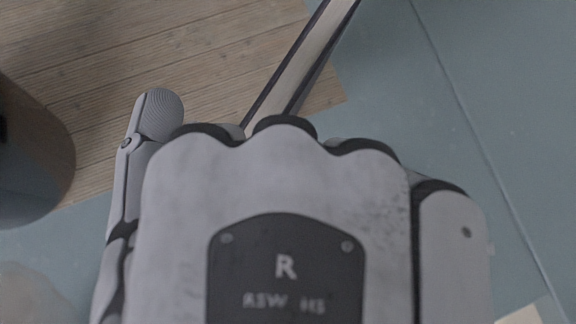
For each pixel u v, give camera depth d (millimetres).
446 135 453
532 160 459
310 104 441
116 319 90
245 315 81
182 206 98
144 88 424
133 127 150
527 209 449
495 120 462
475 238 101
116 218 123
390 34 466
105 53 425
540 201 452
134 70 426
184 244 91
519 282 435
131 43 430
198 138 111
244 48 443
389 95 453
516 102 469
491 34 480
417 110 454
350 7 242
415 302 89
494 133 460
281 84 233
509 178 453
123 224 122
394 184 105
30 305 380
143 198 104
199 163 105
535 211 450
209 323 80
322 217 98
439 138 452
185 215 96
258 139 111
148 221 97
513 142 460
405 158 443
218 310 82
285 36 450
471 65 470
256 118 229
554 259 443
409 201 103
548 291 440
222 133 117
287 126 113
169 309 82
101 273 106
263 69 441
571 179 461
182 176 103
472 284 92
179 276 86
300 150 108
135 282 88
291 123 116
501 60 476
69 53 421
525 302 432
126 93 421
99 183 404
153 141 145
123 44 429
